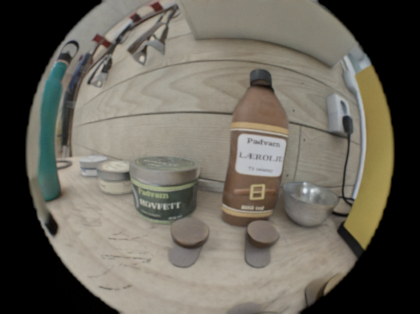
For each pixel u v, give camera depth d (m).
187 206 0.135
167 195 0.116
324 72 0.152
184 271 0.057
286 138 0.115
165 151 0.259
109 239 0.061
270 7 0.062
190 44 0.227
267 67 0.196
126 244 0.067
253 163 0.118
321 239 0.064
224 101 0.224
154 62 0.252
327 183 0.181
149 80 0.258
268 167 0.116
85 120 0.376
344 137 0.158
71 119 0.255
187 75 0.235
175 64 0.241
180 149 0.251
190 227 0.092
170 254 0.073
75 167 0.178
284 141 0.114
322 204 0.119
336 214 0.092
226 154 0.232
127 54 0.280
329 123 0.169
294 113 0.195
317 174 0.189
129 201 0.147
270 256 0.071
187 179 0.129
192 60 0.230
